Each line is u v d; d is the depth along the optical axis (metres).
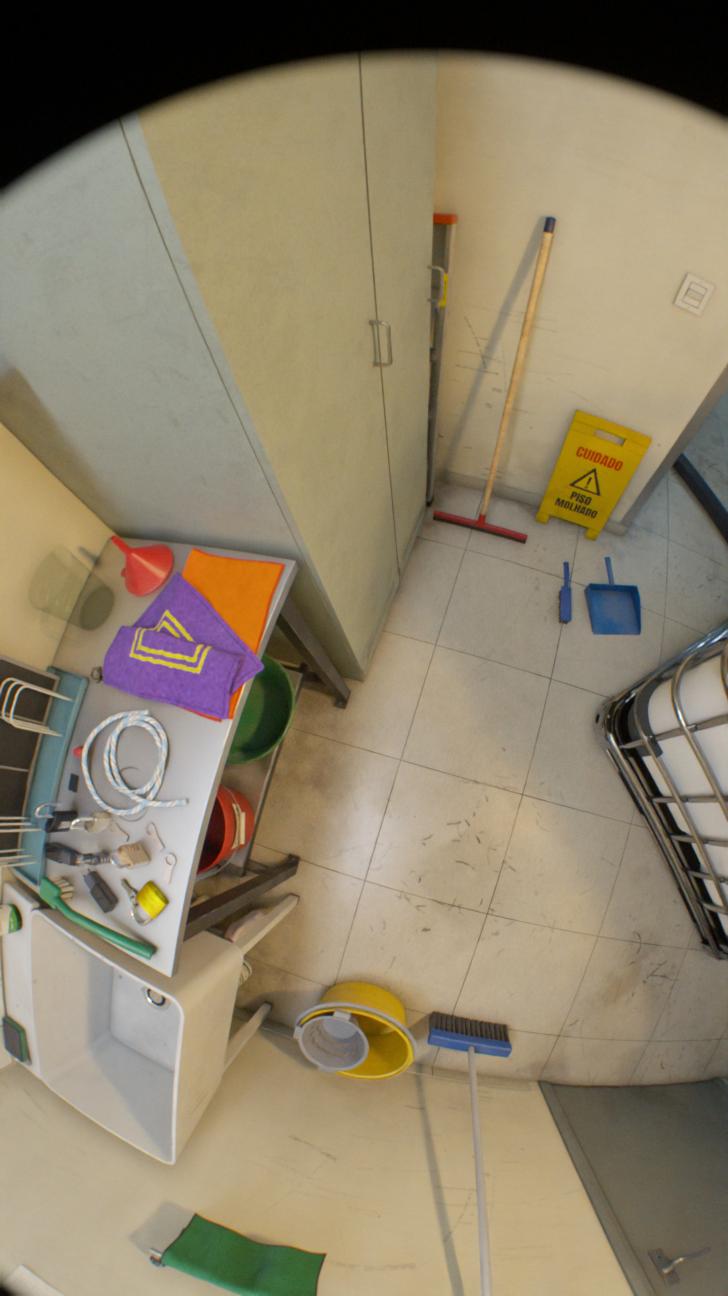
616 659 1.519
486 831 1.424
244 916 1.272
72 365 0.226
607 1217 0.514
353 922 1.373
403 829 1.422
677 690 0.944
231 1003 0.811
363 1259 0.377
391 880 1.397
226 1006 0.773
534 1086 1.242
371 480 0.802
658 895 1.390
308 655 0.987
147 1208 0.322
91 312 0.161
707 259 0.346
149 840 0.581
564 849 1.416
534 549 1.583
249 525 0.587
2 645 0.487
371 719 1.475
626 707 1.382
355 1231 0.463
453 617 1.533
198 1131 0.636
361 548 0.913
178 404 0.321
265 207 0.140
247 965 1.322
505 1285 0.315
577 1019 1.319
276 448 0.423
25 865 0.562
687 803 1.125
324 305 0.334
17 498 0.401
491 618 1.534
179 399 0.313
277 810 1.426
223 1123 0.705
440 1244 0.453
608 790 1.447
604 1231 0.466
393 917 1.378
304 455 0.495
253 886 1.003
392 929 1.371
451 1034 1.199
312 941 1.360
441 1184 0.677
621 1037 1.302
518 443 1.295
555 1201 0.613
